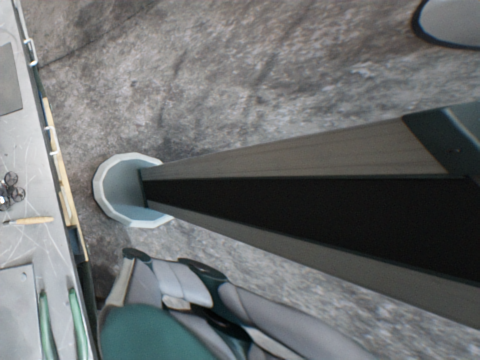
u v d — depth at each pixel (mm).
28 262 343
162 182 665
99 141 1228
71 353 299
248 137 1013
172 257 991
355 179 290
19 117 421
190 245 981
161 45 1235
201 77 1127
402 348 852
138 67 1251
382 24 1013
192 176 509
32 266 331
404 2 1016
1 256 363
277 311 66
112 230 1091
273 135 995
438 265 270
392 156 272
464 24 959
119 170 913
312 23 1064
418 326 853
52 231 340
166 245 1005
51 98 1426
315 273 896
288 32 1077
